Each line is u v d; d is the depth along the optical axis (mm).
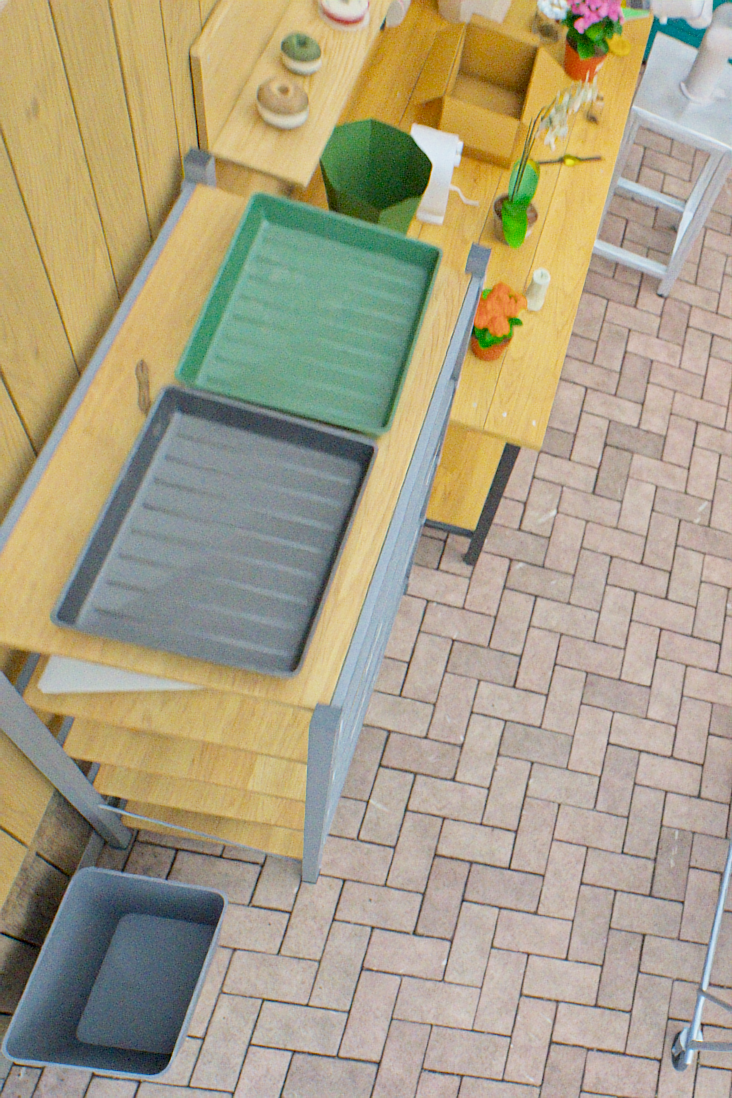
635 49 3252
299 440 1590
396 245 1777
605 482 3599
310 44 1920
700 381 3929
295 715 1761
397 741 2997
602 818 3106
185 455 1537
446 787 2990
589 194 2933
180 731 1690
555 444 3594
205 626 1445
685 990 2981
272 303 1690
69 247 1430
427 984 2763
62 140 1318
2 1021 2224
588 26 2912
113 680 1654
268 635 1469
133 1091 2456
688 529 3635
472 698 3124
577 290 2776
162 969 2572
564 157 2945
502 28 2861
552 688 3223
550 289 2746
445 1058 2705
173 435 1543
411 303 1780
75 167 1376
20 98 1189
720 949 3064
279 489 1563
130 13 1401
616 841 3092
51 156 1302
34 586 1395
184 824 2601
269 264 1719
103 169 1466
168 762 1968
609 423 3710
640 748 3240
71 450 1486
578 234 2858
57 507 1447
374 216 2316
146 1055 2401
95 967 2483
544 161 2924
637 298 3999
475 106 2686
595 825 3091
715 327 4065
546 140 2282
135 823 2565
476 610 3245
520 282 2722
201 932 2632
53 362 1487
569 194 2908
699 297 4102
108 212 1527
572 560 3430
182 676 1411
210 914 2496
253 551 1512
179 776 1967
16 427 1433
